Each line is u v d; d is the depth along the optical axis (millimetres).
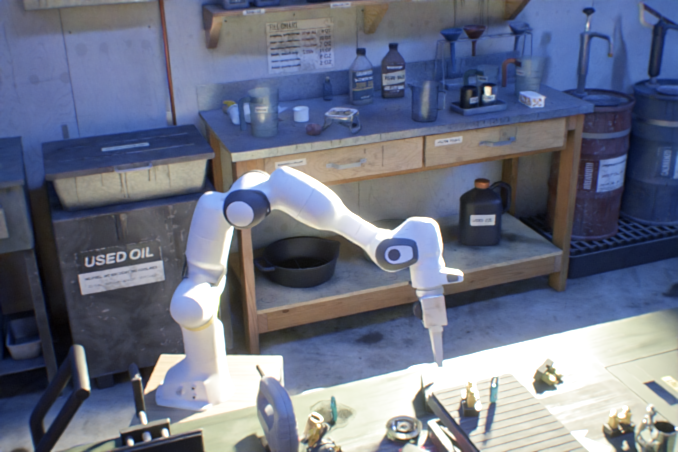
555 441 1782
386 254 2064
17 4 3061
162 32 3220
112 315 3041
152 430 2002
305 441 1899
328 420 2082
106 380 3160
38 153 3297
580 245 3942
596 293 3775
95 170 2817
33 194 3354
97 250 2923
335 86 3622
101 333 3054
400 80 3545
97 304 3004
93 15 3167
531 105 3389
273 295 3380
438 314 2094
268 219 3769
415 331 3508
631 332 2432
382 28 3600
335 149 3093
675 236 4019
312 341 3453
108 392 3152
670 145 3902
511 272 3647
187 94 3414
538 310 3646
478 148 3313
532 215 4240
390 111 3386
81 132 3324
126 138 3113
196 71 3389
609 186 3835
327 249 3625
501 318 3590
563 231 3672
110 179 2870
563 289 3794
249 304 3244
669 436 1870
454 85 3660
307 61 3534
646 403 2116
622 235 3992
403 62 3519
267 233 3795
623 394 2153
